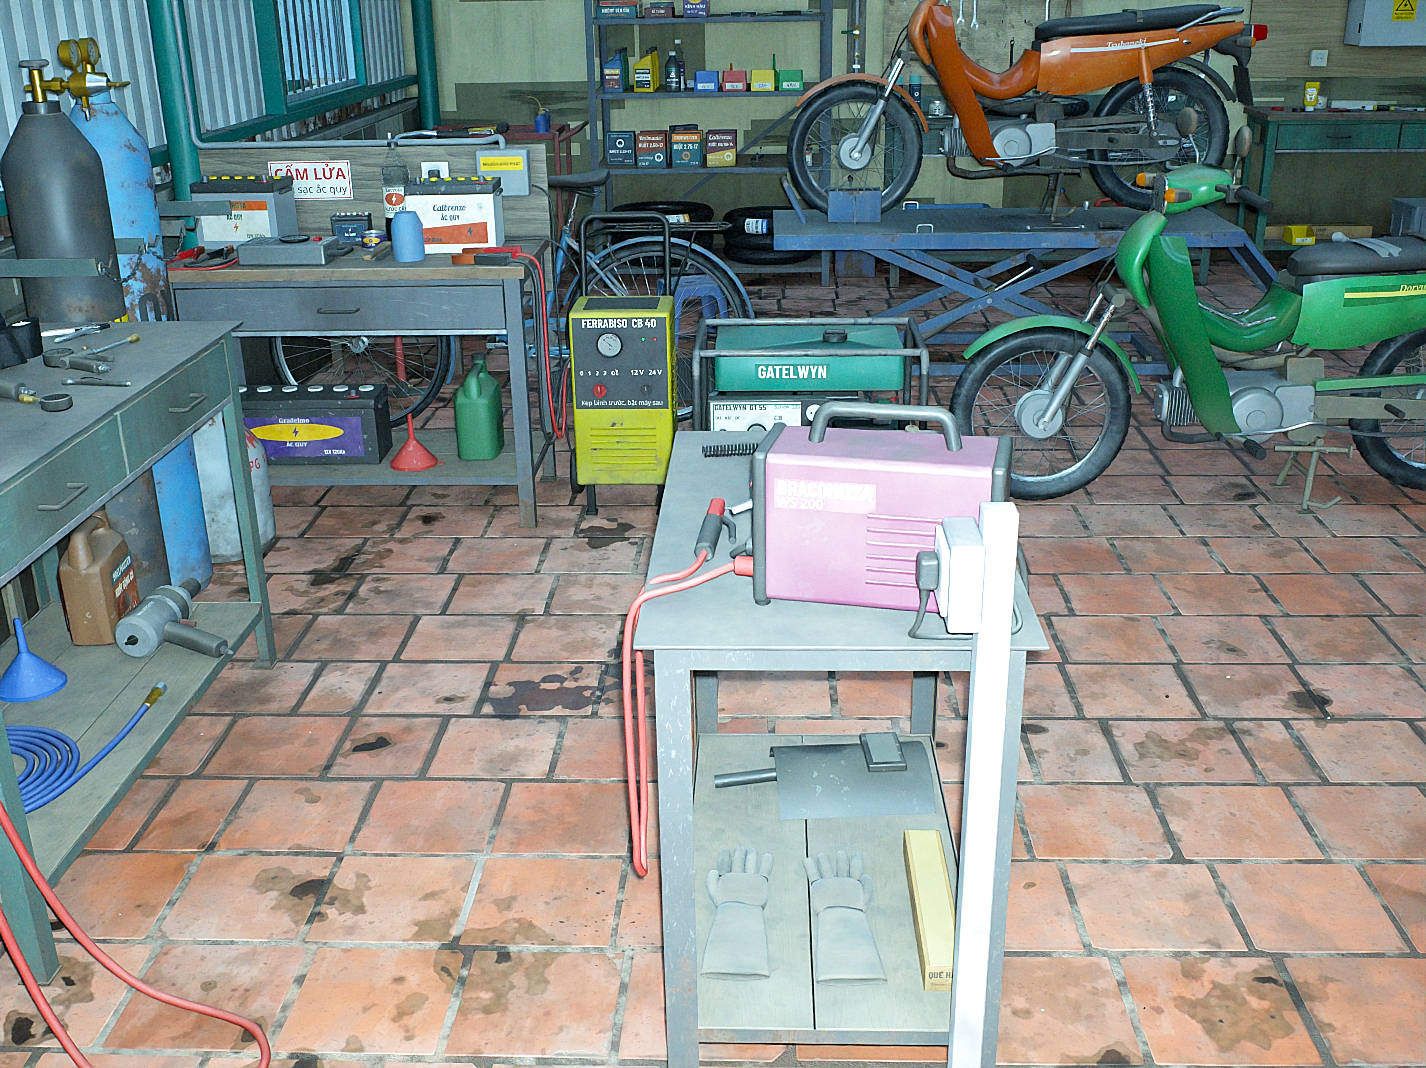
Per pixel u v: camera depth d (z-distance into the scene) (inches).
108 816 103.25
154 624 124.49
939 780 104.69
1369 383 166.60
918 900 88.02
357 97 263.64
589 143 314.07
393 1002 92.06
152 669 123.30
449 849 108.21
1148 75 218.84
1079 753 119.87
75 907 101.99
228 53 208.12
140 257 135.61
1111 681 131.85
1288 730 122.96
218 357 123.91
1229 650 137.32
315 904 102.12
